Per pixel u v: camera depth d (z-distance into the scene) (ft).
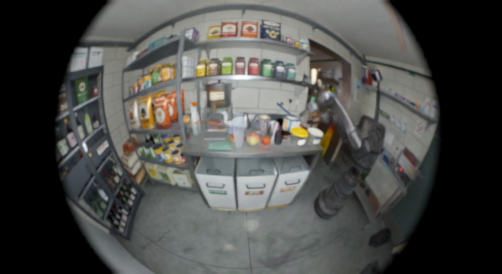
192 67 2.800
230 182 2.708
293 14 1.685
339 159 4.756
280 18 2.162
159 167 3.322
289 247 1.957
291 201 3.725
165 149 3.026
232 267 1.232
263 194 3.084
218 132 3.054
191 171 2.575
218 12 1.900
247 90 3.626
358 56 2.072
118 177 1.475
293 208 3.654
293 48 2.264
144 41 1.585
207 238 2.287
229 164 4.685
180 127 2.469
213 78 2.574
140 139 4.081
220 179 2.639
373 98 2.654
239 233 2.709
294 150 2.444
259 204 3.414
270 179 2.749
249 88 3.599
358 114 4.231
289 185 2.988
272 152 2.371
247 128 3.335
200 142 2.566
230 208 3.484
